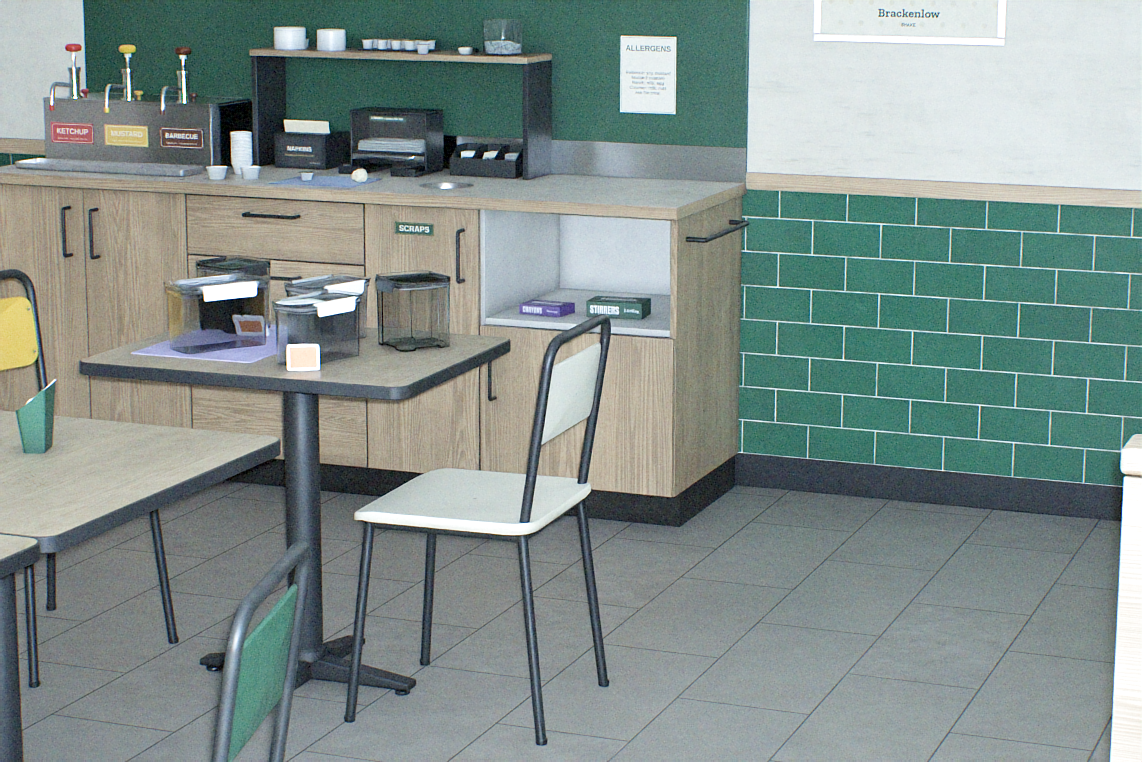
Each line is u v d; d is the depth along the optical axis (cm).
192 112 722.6
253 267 541.2
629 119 708.7
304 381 491.8
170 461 421.3
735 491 711.3
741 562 636.0
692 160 703.7
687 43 698.0
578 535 662.2
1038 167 669.7
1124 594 305.5
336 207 682.8
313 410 525.0
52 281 721.9
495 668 548.7
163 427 447.9
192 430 445.5
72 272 718.7
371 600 601.0
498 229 678.7
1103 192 662.7
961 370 687.3
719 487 702.7
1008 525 674.0
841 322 697.7
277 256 692.6
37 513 385.9
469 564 633.4
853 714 518.8
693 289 665.5
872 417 699.5
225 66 754.1
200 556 640.2
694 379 672.2
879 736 505.3
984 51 669.3
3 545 367.1
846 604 598.8
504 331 670.8
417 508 506.5
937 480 695.7
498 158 712.4
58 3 774.2
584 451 525.0
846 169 689.7
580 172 717.1
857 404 700.4
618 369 660.4
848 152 688.6
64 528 376.9
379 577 621.1
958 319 685.0
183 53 720.3
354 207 680.7
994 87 670.1
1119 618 306.3
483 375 675.6
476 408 678.3
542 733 499.0
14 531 375.1
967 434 690.1
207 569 628.0
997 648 564.4
